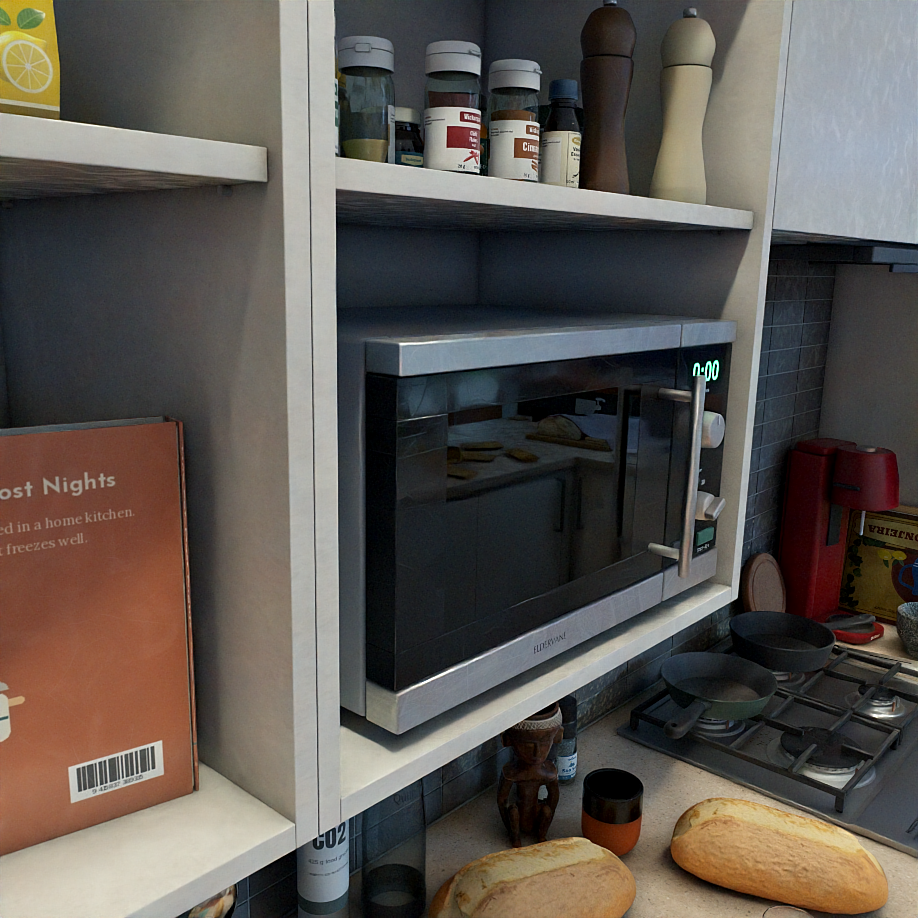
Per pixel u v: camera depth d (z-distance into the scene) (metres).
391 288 1.069
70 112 0.622
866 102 1.067
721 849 1.160
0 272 0.737
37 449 0.497
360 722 0.689
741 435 0.968
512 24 1.087
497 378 0.664
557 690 0.766
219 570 0.580
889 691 1.665
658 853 1.254
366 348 0.604
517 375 0.681
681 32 0.869
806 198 0.983
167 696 0.569
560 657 0.811
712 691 1.625
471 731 0.684
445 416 0.629
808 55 0.931
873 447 1.937
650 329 0.808
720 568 1.007
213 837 0.548
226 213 0.519
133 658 0.551
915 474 2.070
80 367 0.667
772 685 1.585
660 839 1.285
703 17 0.929
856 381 2.127
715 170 0.944
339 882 1.052
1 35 0.443
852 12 0.996
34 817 0.533
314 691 0.557
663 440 0.864
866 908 1.118
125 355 0.620
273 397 0.515
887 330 2.065
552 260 1.097
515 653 0.732
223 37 0.498
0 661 0.506
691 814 1.214
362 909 1.117
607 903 1.080
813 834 1.161
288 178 0.484
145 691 0.560
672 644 1.794
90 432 0.512
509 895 1.035
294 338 0.503
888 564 2.092
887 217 1.183
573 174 0.793
